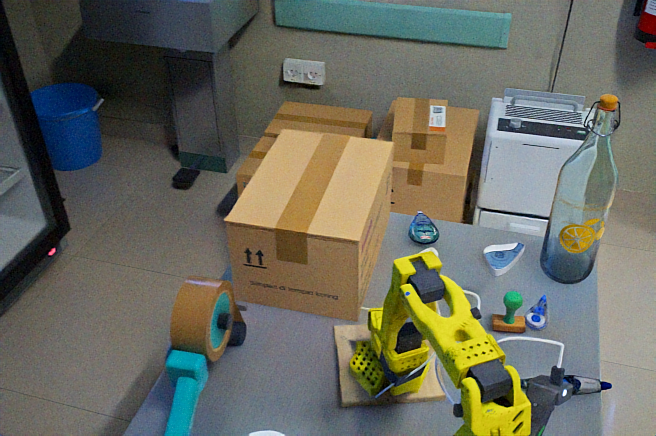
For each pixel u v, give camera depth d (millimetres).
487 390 623
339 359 959
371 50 2591
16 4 2841
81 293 2339
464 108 2471
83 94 3032
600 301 2274
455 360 644
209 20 2232
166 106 3030
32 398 1980
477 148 2706
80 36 2941
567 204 1010
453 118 2411
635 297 2288
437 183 2152
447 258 1151
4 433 1884
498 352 648
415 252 1165
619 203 2661
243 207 1004
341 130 2514
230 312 929
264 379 947
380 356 863
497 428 640
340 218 979
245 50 2748
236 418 895
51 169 2283
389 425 883
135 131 3159
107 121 3172
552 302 1062
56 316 2250
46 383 2024
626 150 2532
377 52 2589
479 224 2321
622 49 2324
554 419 887
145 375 2044
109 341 2157
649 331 2162
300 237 961
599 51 2350
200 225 2642
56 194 2331
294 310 1054
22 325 2219
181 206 2746
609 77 2392
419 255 753
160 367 2068
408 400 906
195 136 2867
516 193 2211
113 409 1945
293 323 1033
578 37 2343
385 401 904
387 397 905
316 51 2660
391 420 889
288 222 972
